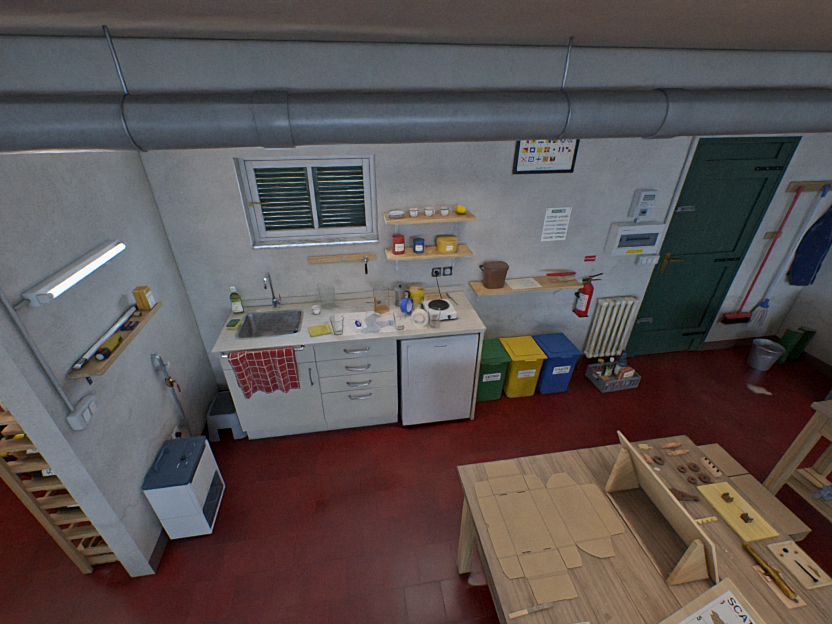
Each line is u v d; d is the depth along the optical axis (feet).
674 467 5.770
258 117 2.699
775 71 3.832
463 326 8.678
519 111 2.969
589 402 10.780
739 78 3.811
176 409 8.176
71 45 2.902
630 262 10.690
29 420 4.878
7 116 2.494
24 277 4.684
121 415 6.323
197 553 7.211
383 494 8.283
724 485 5.459
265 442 9.526
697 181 9.762
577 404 10.710
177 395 8.270
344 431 9.841
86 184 5.934
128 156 7.148
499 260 10.000
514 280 10.219
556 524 4.990
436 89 3.438
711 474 5.664
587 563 4.583
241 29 2.609
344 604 6.489
